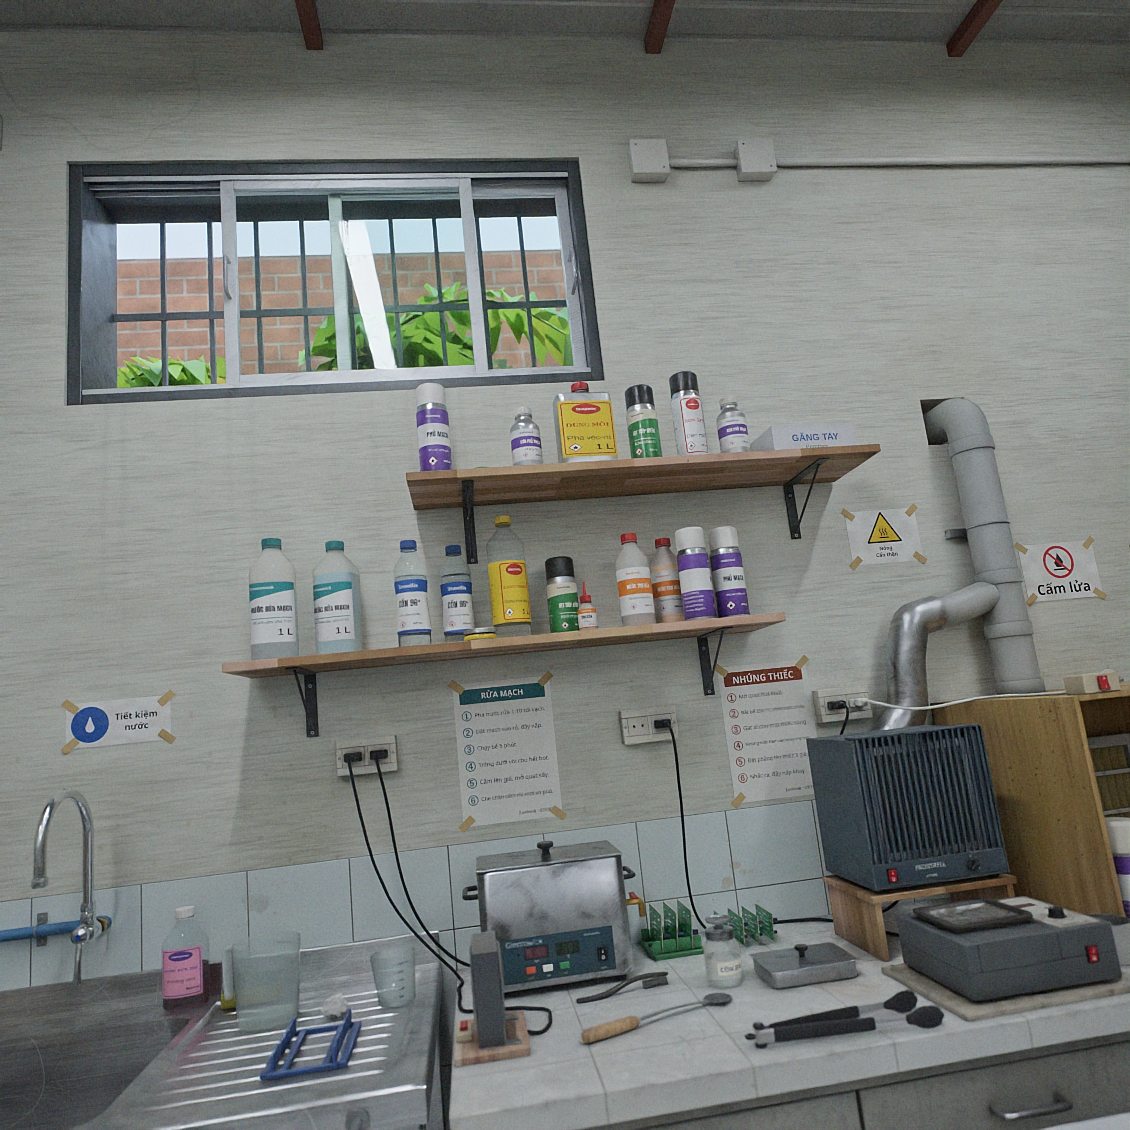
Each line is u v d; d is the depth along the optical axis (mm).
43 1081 1376
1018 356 2018
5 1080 1370
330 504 1734
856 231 2030
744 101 2064
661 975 1366
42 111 1825
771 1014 1197
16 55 1843
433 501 1698
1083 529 1947
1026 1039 1088
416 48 1975
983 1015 1104
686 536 1643
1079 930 1166
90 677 1608
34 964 1499
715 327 1929
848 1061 1054
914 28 2113
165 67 1883
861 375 1953
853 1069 1053
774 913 1682
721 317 1937
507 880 1411
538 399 1839
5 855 1529
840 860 1512
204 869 1567
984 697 1641
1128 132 2199
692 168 2006
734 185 2012
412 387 1818
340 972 1546
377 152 1908
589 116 1999
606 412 1648
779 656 1792
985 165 2118
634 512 1815
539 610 1745
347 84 1933
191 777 1595
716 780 1722
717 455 1628
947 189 2089
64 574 1639
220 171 1861
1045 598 1898
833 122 2085
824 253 2006
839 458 1696
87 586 1640
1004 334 2026
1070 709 1385
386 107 1934
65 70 1851
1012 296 2050
